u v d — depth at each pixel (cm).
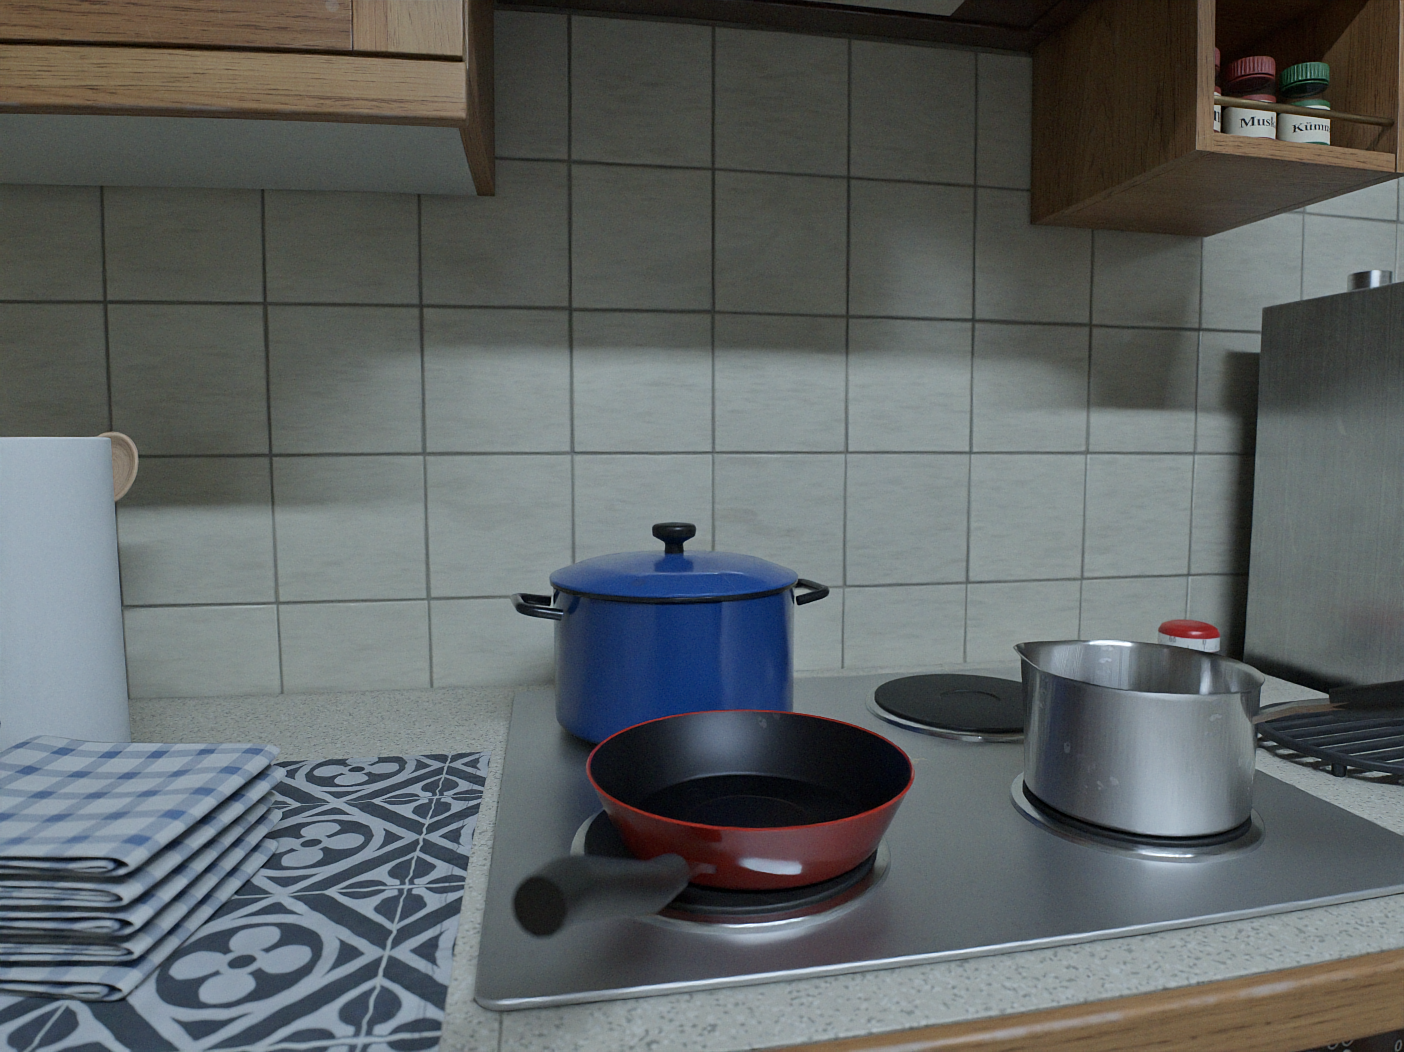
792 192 93.1
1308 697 85.1
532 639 92.5
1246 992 38.7
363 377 87.0
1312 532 91.9
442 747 72.2
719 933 43.3
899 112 94.4
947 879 48.8
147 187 81.8
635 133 89.6
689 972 40.1
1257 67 77.9
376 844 54.1
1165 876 48.6
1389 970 40.1
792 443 95.6
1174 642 91.2
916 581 99.8
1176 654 61.9
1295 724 71.9
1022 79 96.6
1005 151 97.0
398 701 85.3
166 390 83.8
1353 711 47.9
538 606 68.5
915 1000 38.8
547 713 79.8
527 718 78.3
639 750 58.5
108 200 81.2
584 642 67.6
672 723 61.0
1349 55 79.6
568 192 89.2
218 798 44.7
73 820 41.2
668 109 90.0
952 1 84.8
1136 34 78.3
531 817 57.2
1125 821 51.7
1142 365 102.5
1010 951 42.2
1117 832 52.3
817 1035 36.4
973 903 46.1
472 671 91.6
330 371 86.4
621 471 92.6
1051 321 99.9
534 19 86.8
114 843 38.1
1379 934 42.8
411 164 76.6
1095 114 85.0
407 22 54.3
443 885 49.1
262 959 41.3
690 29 89.7
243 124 66.0
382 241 86.2
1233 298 104.0
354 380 86.9
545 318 89.7
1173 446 104.3
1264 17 85.0
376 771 66.5
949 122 95.6
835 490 97.0
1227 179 79.3
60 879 37.8
